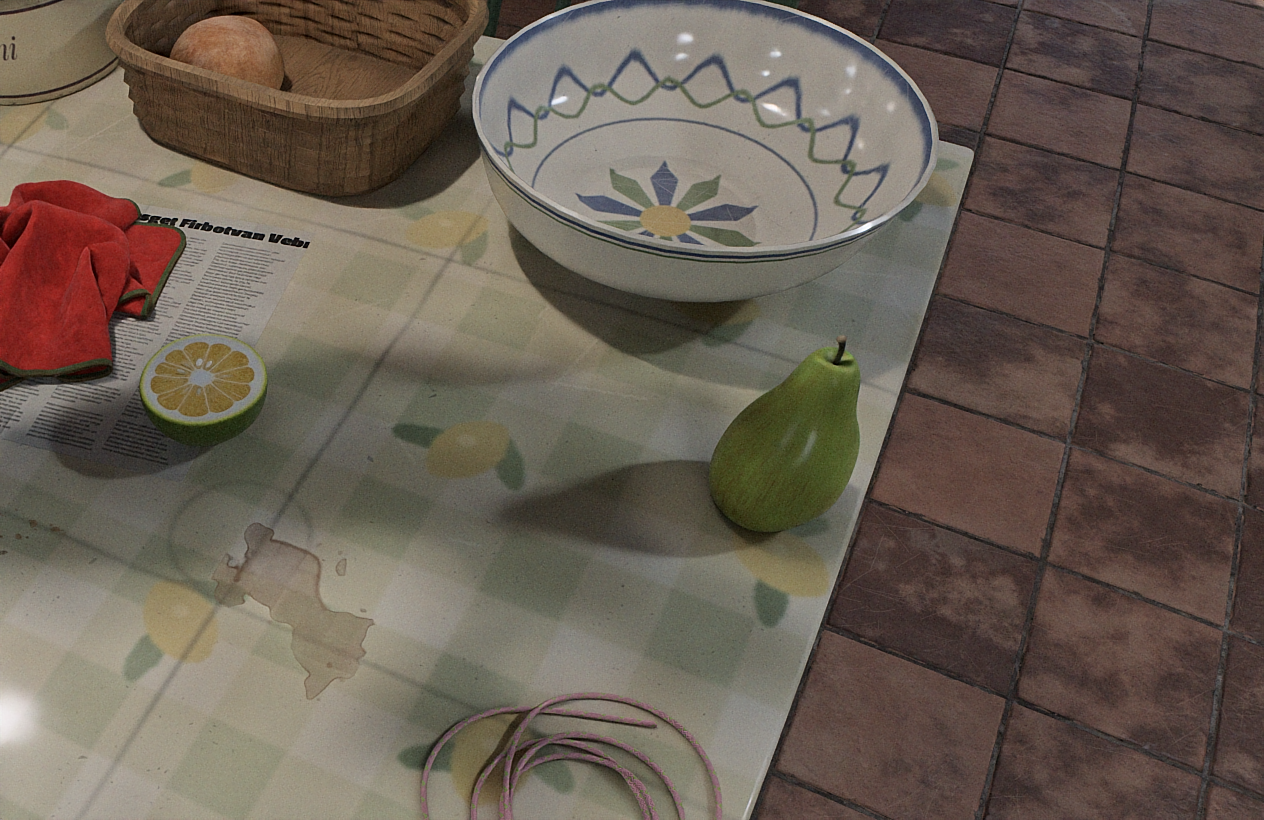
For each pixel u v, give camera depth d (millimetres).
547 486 579
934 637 1342
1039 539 1389
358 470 601
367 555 573
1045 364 1530
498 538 567
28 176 776
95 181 762
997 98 1837
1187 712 1246
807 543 541
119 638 568
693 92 677
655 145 684
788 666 509
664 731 502
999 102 1831
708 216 655
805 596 526
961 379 1536
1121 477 1419
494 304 651
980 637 1333
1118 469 1426
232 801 514
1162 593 1327
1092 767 1231
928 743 1275
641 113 684
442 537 572
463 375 626
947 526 1421
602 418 597
